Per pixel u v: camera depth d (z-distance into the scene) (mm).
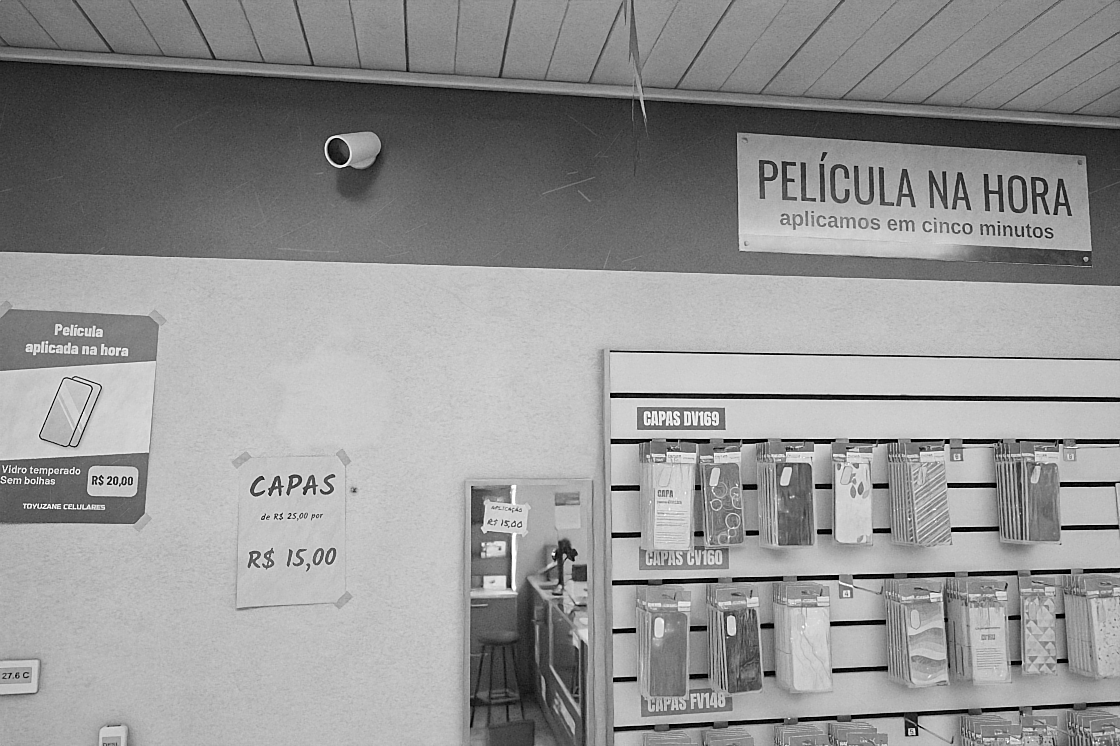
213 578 1721
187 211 1787
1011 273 2060
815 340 1967
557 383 1867
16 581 1666
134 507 1711
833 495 1915
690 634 1835
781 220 1982
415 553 1785
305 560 1749
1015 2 1596
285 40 1727
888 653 1897
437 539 1794
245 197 1807
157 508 1719
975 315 2034
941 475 1860
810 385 1934
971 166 2071
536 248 1891
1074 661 1936
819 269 1987
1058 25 1679
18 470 1686
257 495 1749
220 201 1799
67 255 1742
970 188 2064
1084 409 2031
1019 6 1610
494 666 1768
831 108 2012
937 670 1810
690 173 1963
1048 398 2033
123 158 1778
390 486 1791
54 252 1739
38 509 1684
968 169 2069
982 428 1986
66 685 1661
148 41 1728
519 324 1867
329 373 1796
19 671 1638
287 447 1768
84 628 1676
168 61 1788
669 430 1874
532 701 1773
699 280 1940
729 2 1592
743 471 1890
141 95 1797
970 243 2049
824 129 2025
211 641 1708
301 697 1723
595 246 1911
